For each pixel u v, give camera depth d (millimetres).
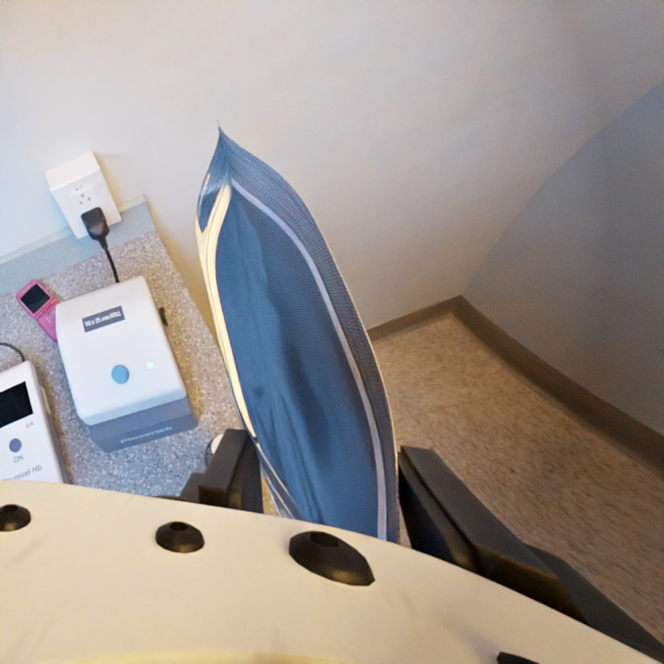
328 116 672
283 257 181
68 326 557
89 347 537
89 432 543
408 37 602
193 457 542
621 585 1049
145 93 575
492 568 70
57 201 621
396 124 716
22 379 623
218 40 545
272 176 155
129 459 566
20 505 54
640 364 994
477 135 778
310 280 160
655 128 794
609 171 849
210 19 524
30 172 624
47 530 50
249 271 231
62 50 511
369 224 904
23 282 765
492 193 918
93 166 602
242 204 189
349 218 873
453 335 1295
